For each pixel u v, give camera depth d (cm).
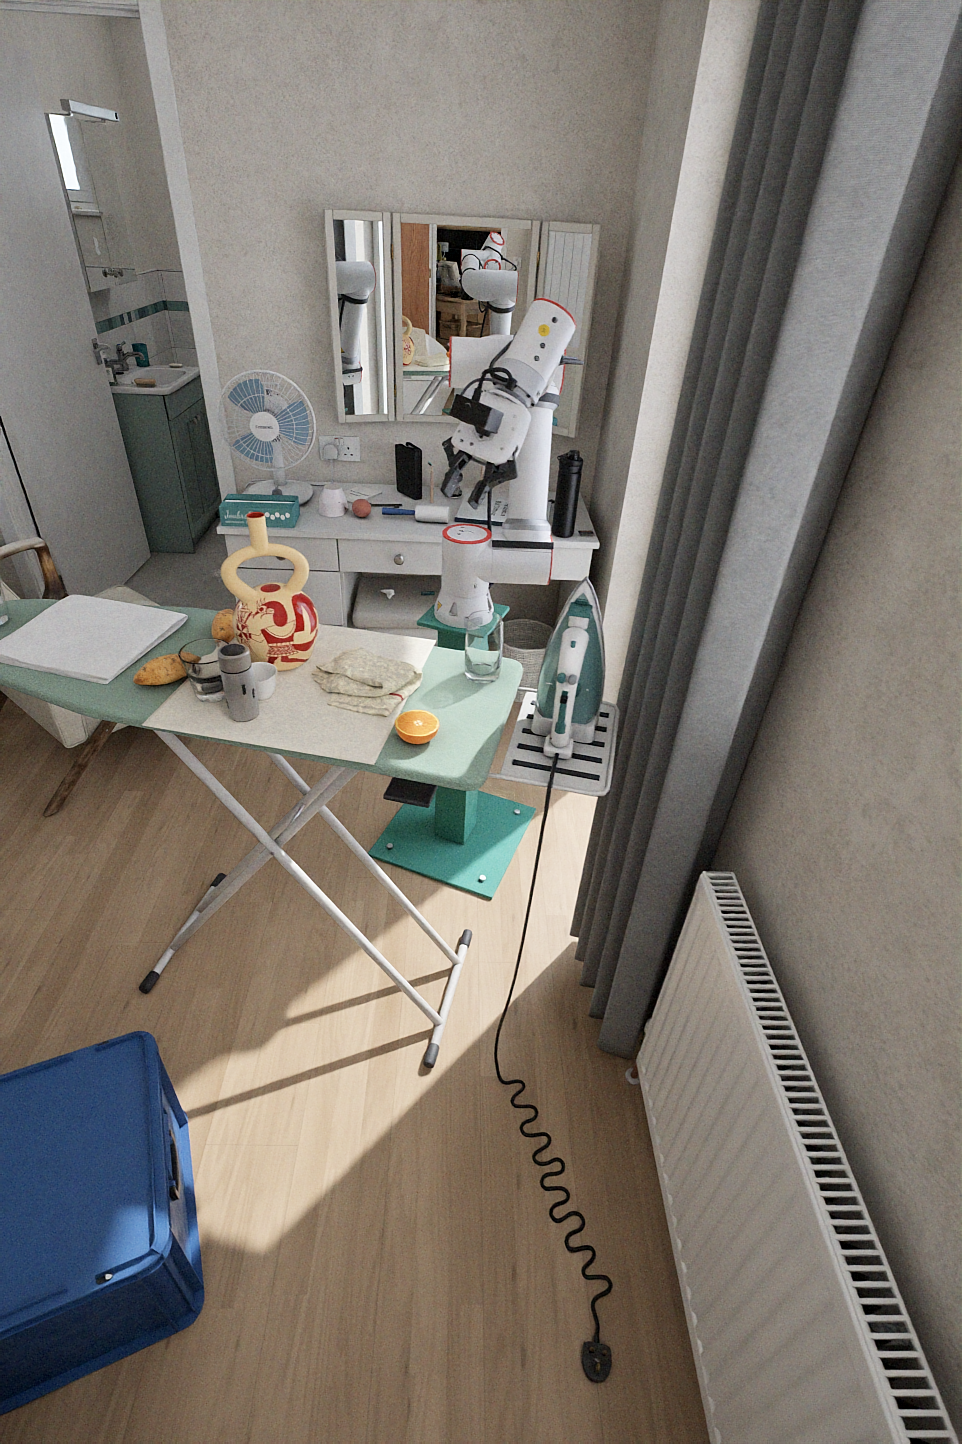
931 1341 71.2
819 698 96.8
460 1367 121.4
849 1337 70.4
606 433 243.2
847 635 90.4
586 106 201.4
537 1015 174.6
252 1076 159.5
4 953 181.7
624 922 145.3
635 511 216.3
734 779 119.3
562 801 237.5
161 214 393.9
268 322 232.6
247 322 232.5
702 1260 109.9
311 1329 124.6
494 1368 121.5
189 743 253.1
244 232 218.0
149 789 233.0
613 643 244.0
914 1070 75.0
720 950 106.3
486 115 202.3
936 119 68.2
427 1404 117.5
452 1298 129.0
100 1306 109.5
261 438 220.1
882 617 83.1
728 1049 103.5
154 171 382.6
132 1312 115.0
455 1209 140.3
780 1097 87.0
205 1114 152.5
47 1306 100.9
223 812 226.1
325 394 245.8
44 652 131.2
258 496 228.9
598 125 203.9
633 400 206.5
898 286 76.8
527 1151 149.5
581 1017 174.7
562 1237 137.4
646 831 130.0
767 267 79.3
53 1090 124.7
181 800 229.6
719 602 94.6
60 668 127.4
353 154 207.2
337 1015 172.2
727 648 97.8
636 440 203.9
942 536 73.2
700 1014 115.4
